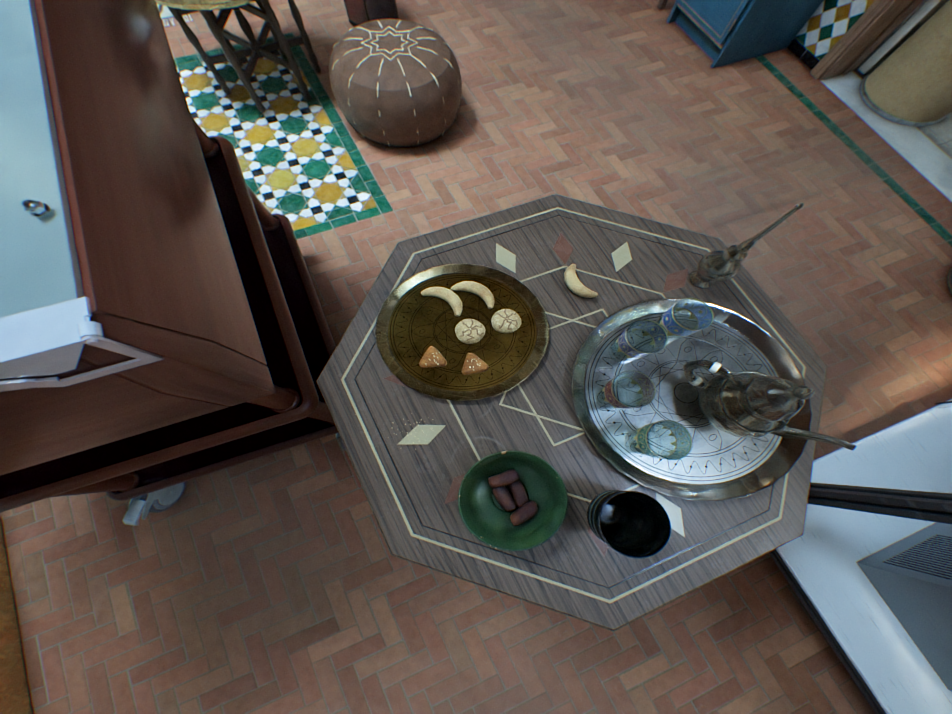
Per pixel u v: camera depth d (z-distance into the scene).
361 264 1.443
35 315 0.276
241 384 0.422
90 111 0.385
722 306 0.634
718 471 0.547
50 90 0.358
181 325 0.364
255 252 0.859
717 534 0.524
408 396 0.569
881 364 1.389
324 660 1.056
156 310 0.345
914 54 1.601
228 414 0.746
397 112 1.406
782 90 1.809
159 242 0.389
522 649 1.080
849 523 0.995
